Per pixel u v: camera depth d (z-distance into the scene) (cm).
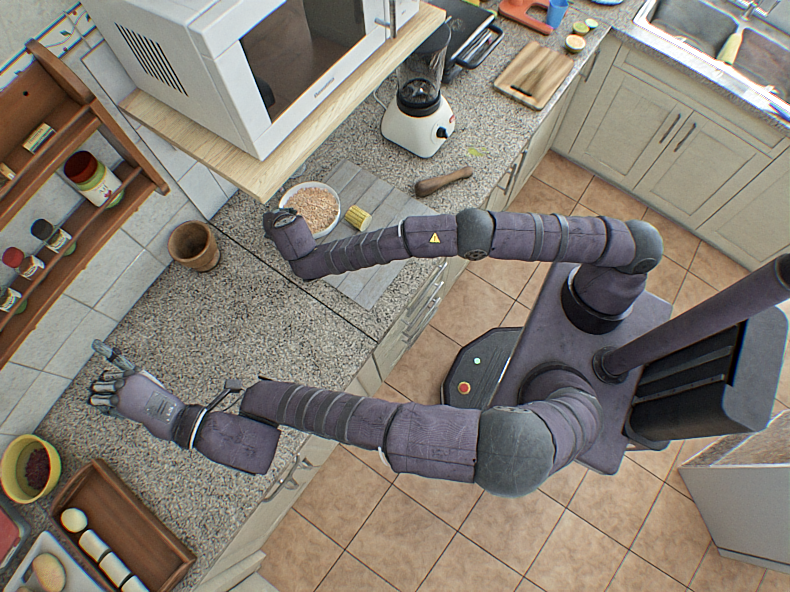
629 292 89.2
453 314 206.2
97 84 73.3
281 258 119.0
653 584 162.9
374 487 181.8
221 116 64.2
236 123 62.9
